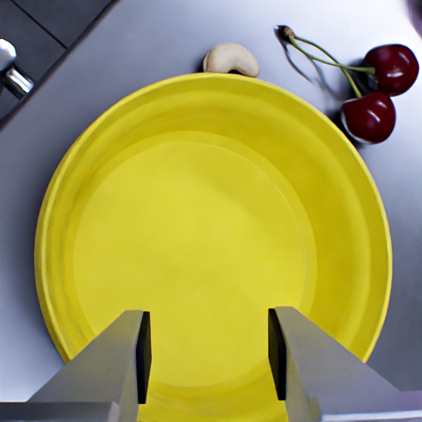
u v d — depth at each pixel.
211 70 0.356
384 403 0.155
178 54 0.362
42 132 0.338
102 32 0.351
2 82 0.551
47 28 1.246
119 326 0.224
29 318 0.327
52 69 0.343
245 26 0.375
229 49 0.358
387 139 0.394
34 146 0.336
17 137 0.334
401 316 0.385
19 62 1.226
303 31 0.385
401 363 0.382
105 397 0.171
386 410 0.151
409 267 0.390
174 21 0.363
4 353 0.322
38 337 0.327
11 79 0.549
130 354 0.199
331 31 0.390
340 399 0.157
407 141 0.398
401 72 0.372
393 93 0.379
